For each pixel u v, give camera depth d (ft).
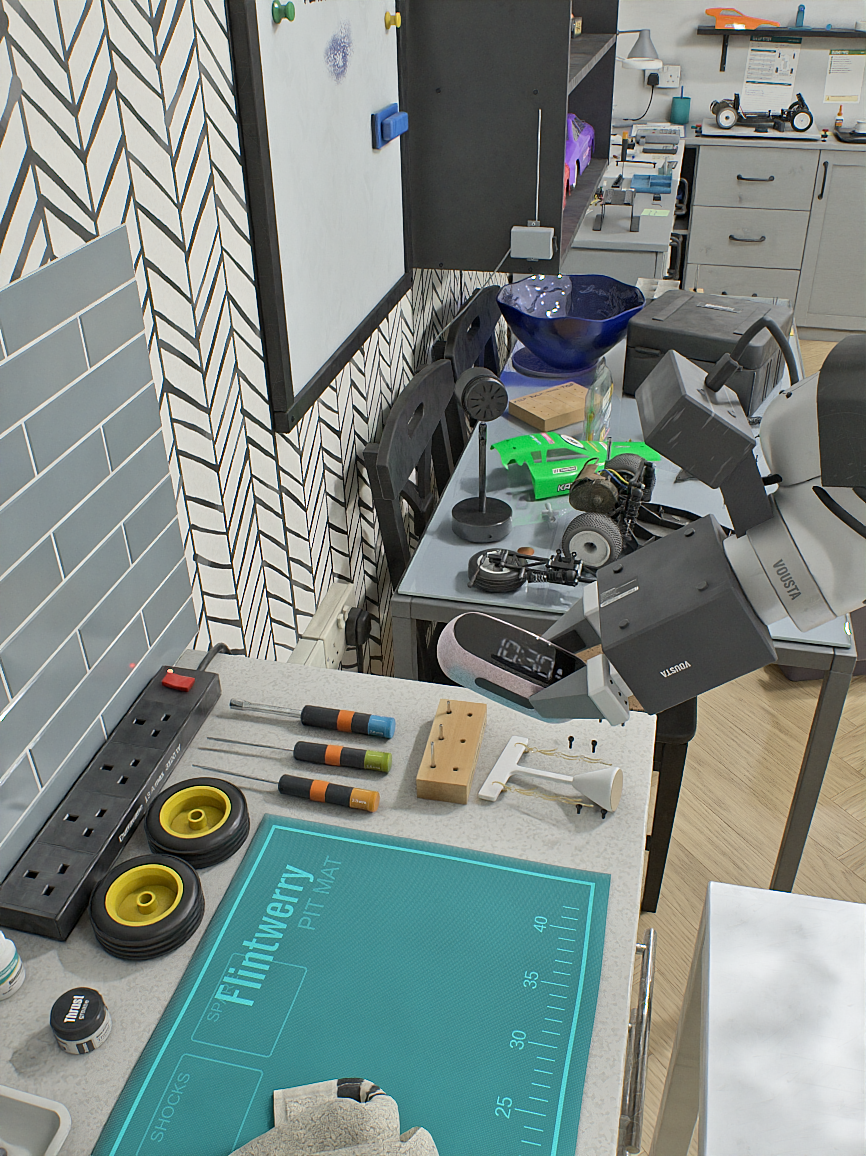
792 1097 2.090
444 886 2.619
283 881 2.644
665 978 5.678
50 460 2.592
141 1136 2.075
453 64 5.189
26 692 2.603
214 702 3.238
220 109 3.299
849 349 1.601
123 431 2.933
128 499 3.007
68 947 2.488
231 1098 2.144
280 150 3.721
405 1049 2.235
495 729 3.137
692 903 6.112
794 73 13.532
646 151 12.124
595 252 8.916
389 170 5.099
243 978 2.398
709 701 7.689
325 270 4.353
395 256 5.391
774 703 7.648
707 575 1.767
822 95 13.595
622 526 4.942
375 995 2.353
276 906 2.576
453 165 5.473
